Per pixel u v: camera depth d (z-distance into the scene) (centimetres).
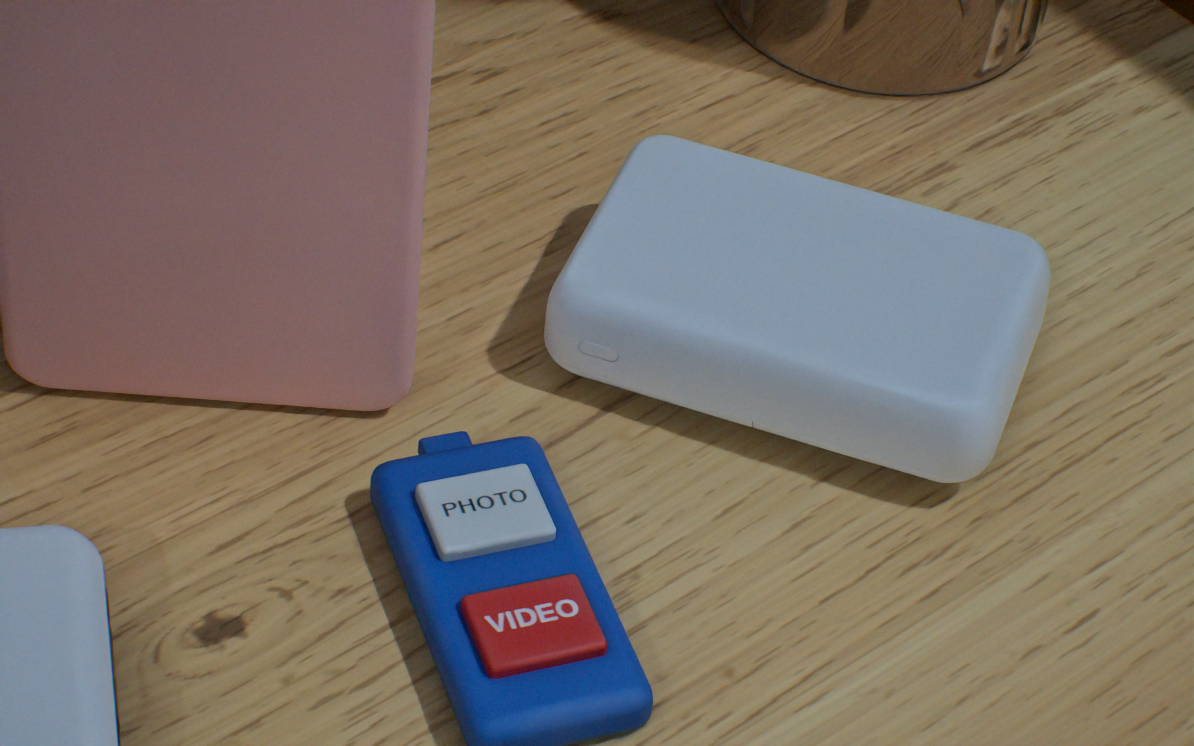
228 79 46.2
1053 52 62.6
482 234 56.2
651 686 47.9
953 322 51.7
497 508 48.8
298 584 48.9
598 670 46.7
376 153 47.4
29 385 51.9
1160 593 50.7
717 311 51.5
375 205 48.2
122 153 47.4
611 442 52.2
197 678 47.1
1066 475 52.7
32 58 46.0
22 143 47.3
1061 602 50.3
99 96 46.5
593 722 46.3
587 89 60.0
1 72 46.2
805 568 50.3
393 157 47.4
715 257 52.6
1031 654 49.3
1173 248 57.9
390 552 49.6
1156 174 59.7
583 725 46.2
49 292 49.8
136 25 45.5
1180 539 51.7
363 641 48.1
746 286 52.0
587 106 59.6
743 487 51.7
